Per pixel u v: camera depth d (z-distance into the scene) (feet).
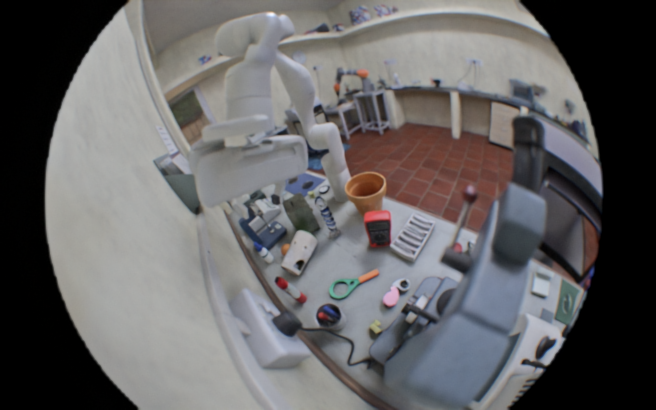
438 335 0.218
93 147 0.180
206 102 6.307
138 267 0.287
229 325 0.482
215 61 4.712
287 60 1.308
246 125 0.555
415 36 5.723
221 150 0.660
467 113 6.790
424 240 1.483
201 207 1.457
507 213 0.240
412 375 0.172
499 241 0.259
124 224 0.310
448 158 6.314
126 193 0.390
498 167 4.756
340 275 1.633
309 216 2.003
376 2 5.124
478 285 0.244
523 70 2.161
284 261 1.708
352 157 8.894
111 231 0.225
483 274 0.253
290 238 2.246
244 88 0.596
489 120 5.857
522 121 0.206
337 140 1.944
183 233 0.809
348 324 1.231
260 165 0.829
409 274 1.387
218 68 5.428
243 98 0.615
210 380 0.200
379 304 1.283
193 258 0.732
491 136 5.572
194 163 0.609
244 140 8.281
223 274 0.973
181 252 0.646
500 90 4.208
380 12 5.045
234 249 1.816
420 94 8.398
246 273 1.508
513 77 3.015
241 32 0.462
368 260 1.658
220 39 0.460
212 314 0.510
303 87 1.475
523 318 0.383
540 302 0.403
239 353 0.374
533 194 0.198
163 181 0.918
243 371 0.317
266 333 0.549
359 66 9.932
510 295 0.177
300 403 0.330
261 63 0.577
